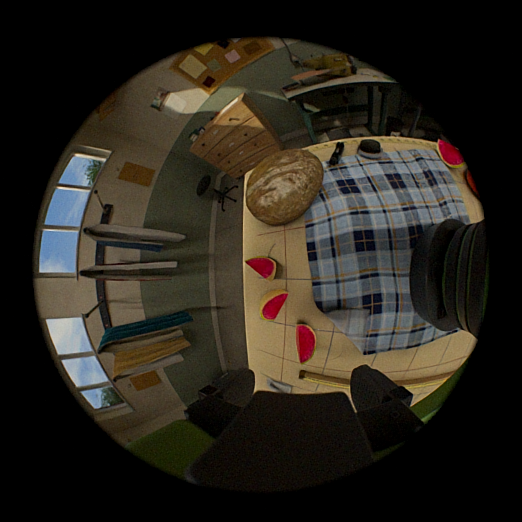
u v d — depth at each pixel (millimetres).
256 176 177
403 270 101
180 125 589
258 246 266
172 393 802
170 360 777
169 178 1072
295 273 217
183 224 1382
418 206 70
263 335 257
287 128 865
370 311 134
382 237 124
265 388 250
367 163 116
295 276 217
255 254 271
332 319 159
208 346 1600
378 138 79
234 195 1608
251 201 177
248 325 283
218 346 1760
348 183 149
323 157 168
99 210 391
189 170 1308
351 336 136
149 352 683
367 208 135
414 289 79
